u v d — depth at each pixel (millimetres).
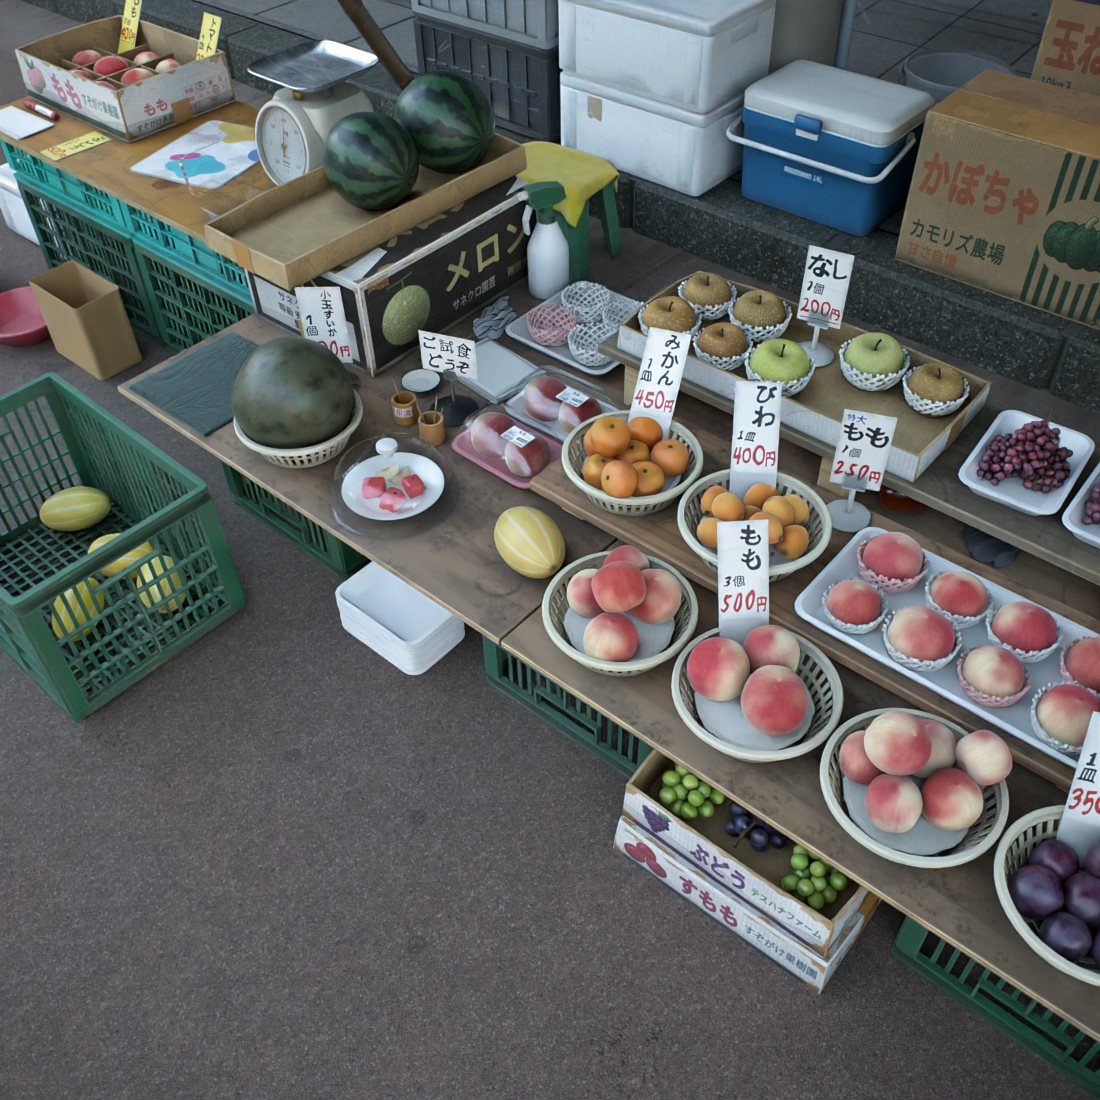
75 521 2105
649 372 1648
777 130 2626
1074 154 2179
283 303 1971
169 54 2611
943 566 1461
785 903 1403
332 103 2104
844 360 1664
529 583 1551
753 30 2658
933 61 2915
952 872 1214
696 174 2778
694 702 1385
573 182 2671
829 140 2549
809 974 1460
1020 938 1156
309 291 1772
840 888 1436
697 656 1332
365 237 1843
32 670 1881
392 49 2584
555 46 2899
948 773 1204
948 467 1546
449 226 1922
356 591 1923
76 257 2896
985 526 1467
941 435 1524
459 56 3116
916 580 1422
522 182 2046
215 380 1920
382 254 1857
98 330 2477
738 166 2904
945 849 1235
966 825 1191
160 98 2413
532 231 2090
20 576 2067
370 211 1950
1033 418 1579
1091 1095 1372
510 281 2105
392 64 2606
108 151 2382
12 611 1645
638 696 1402
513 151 2027
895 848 1208
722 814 1571
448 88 1930
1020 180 2279
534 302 2087
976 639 1396
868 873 1216
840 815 1202
